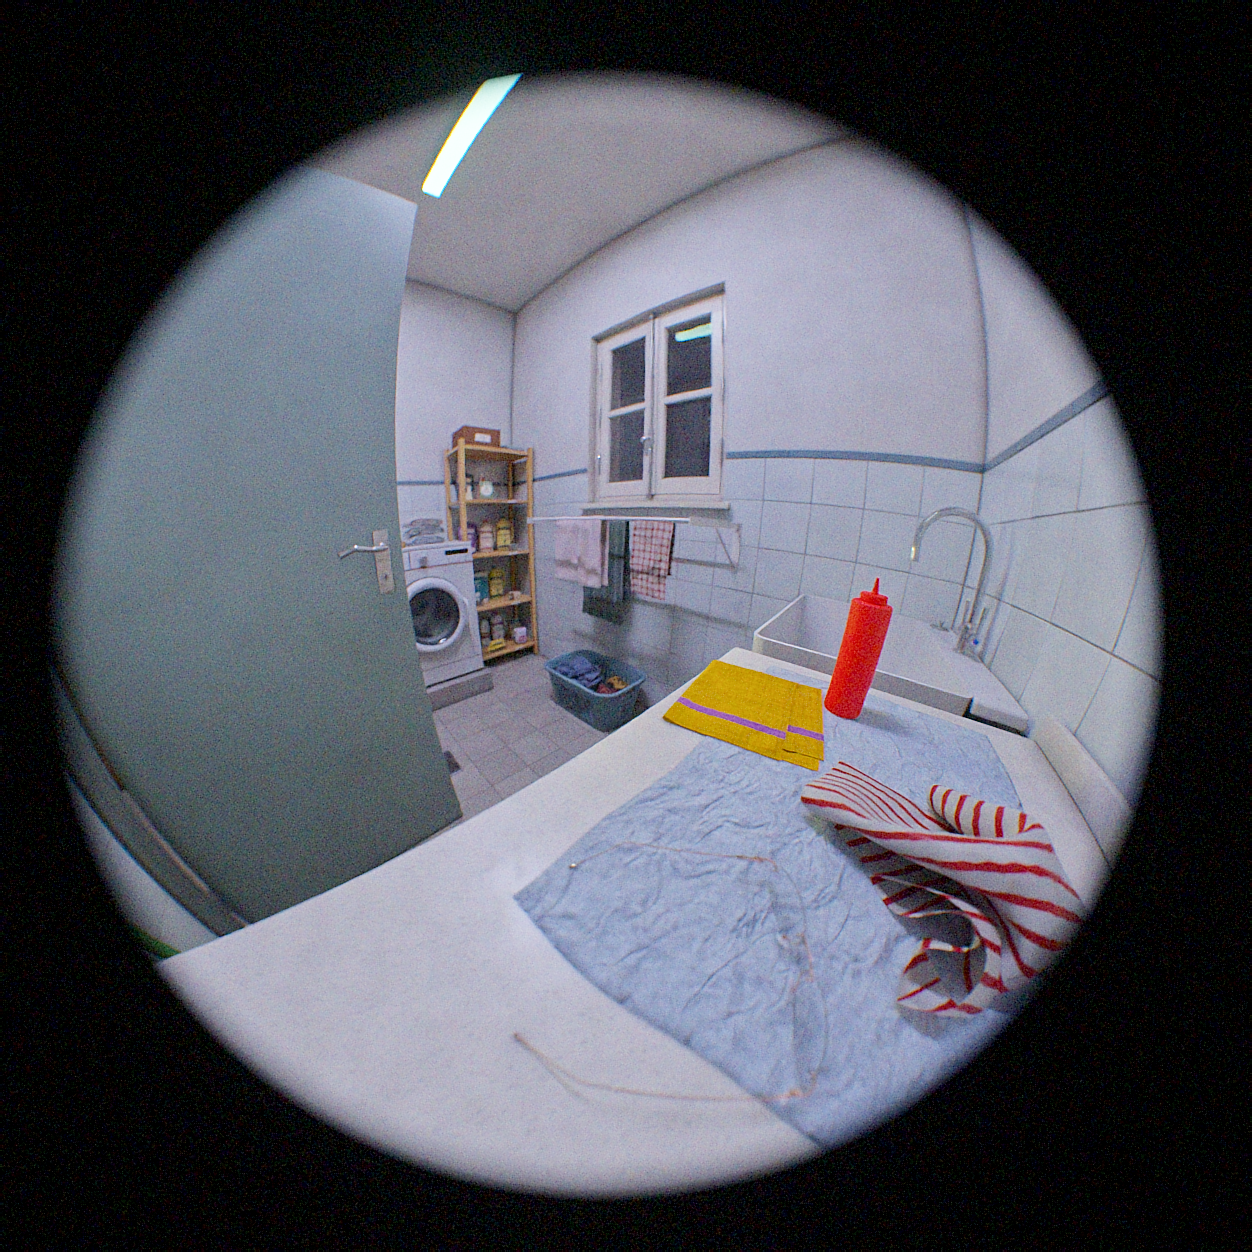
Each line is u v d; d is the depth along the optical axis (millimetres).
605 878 185
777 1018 91
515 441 2250
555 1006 107
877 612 304
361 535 649
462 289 1498
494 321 1810
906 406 690
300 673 589
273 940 96
